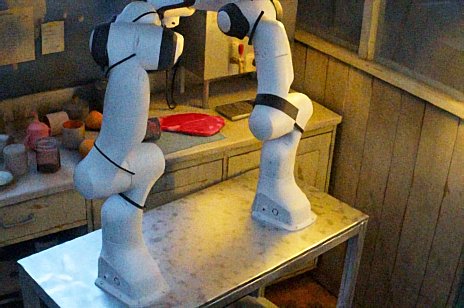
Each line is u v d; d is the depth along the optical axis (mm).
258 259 1988
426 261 2490
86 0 2487
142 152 1725
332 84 2743
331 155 2799
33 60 2464
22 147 2128
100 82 2574
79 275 1862
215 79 2962
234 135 2483
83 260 1927
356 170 2732
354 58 2582
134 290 1759
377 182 2639
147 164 1721
